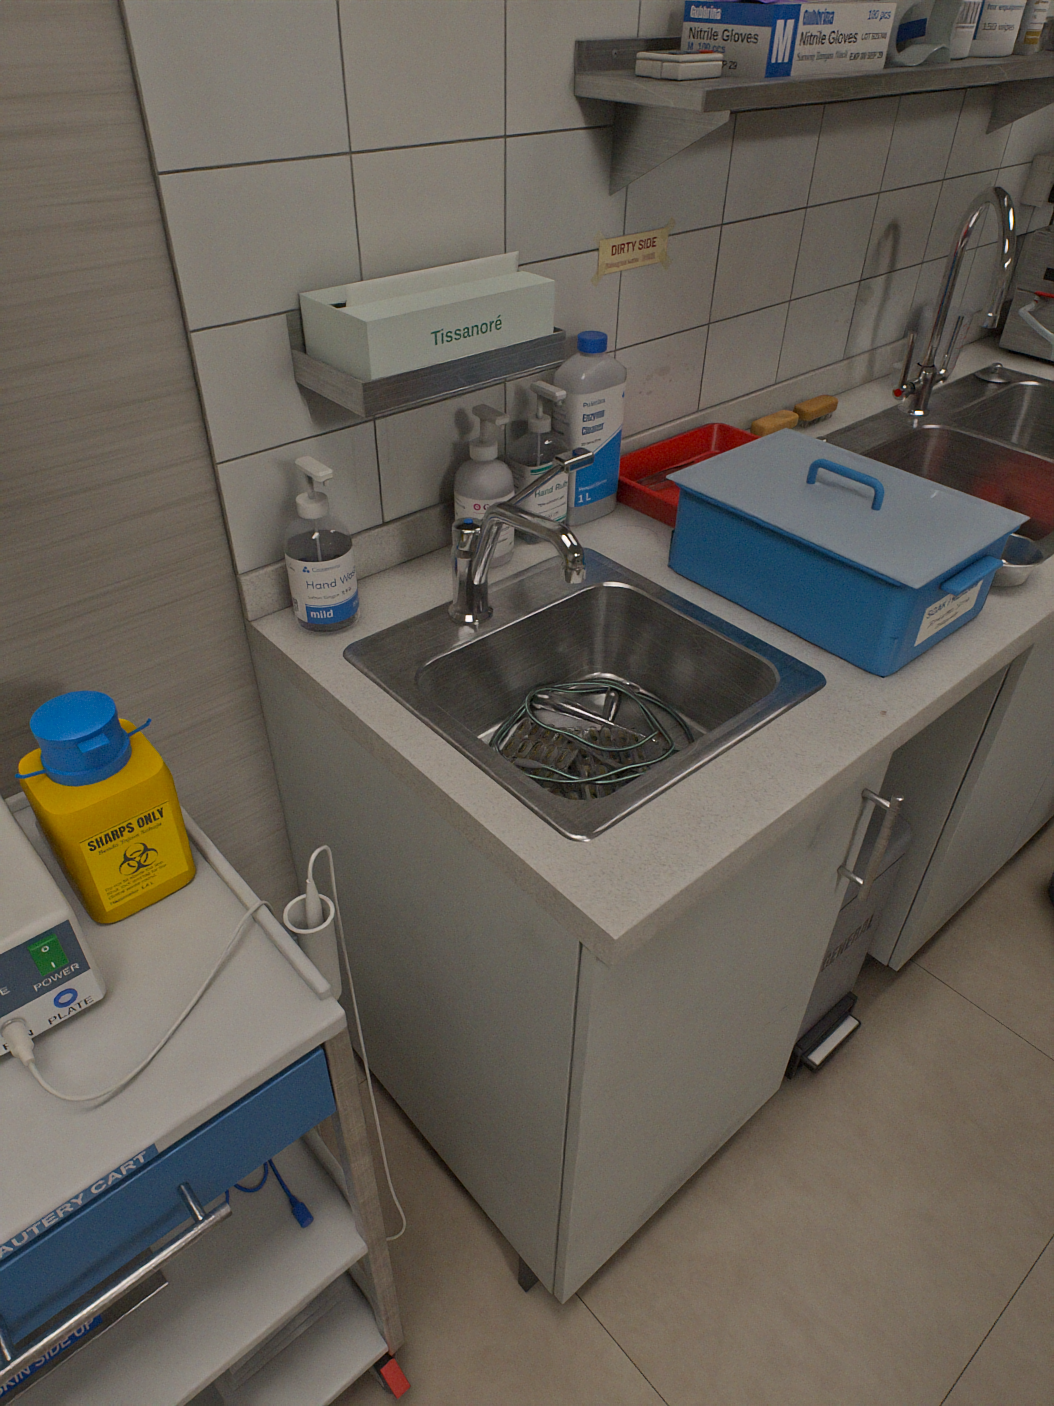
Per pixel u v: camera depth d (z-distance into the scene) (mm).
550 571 1210
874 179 1512
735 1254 1413
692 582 1198
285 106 870
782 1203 1472
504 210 1083
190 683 1117
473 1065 1140
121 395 907
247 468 1020
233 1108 735
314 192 926
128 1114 699
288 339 981
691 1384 1282
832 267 1550
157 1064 731
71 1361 925
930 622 1041
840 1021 1662
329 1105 822
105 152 802
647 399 1402
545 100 1047
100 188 813
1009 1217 1460
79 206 809
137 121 807
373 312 909
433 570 1212
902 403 1695
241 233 899
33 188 781
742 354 1502
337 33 870
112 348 881
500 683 1147
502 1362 1299
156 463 962
